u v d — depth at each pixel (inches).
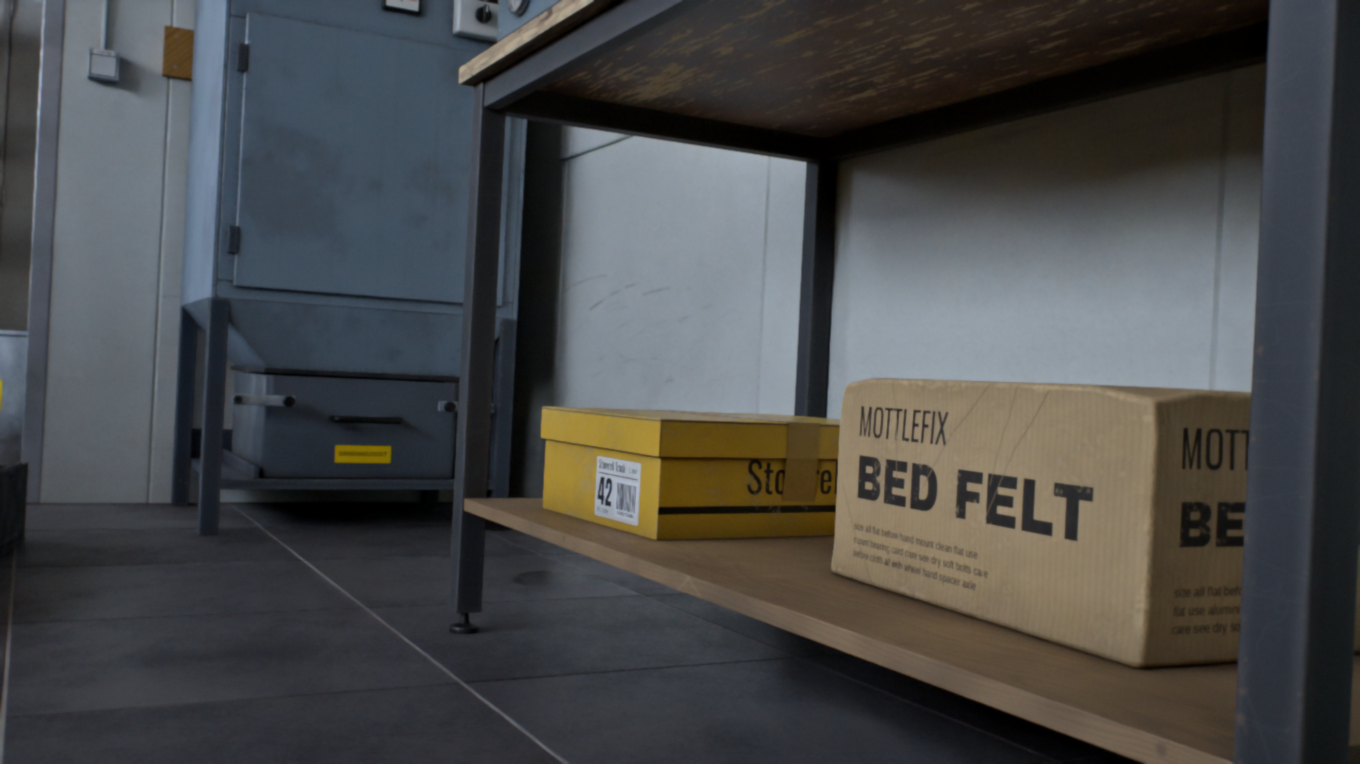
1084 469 35.90
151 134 125.36
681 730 53.35
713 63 64.25
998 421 39.55
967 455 40.86
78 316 122.57
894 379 45.17
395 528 115.56
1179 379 57.28
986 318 69.06
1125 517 34.40
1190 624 34.49
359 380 111.93
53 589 77.95
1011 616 38.48
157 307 126.15
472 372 70.54
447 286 114.03
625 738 51.75
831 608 40.90
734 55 62.48
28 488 120.68
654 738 51.96
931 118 72.14
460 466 70.83
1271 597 24.61
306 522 116.76
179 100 126.55
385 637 68.80
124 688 55.70
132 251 124.77
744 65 64.35
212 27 111.95
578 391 119.88
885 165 77.92
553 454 66.20
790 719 55.97
